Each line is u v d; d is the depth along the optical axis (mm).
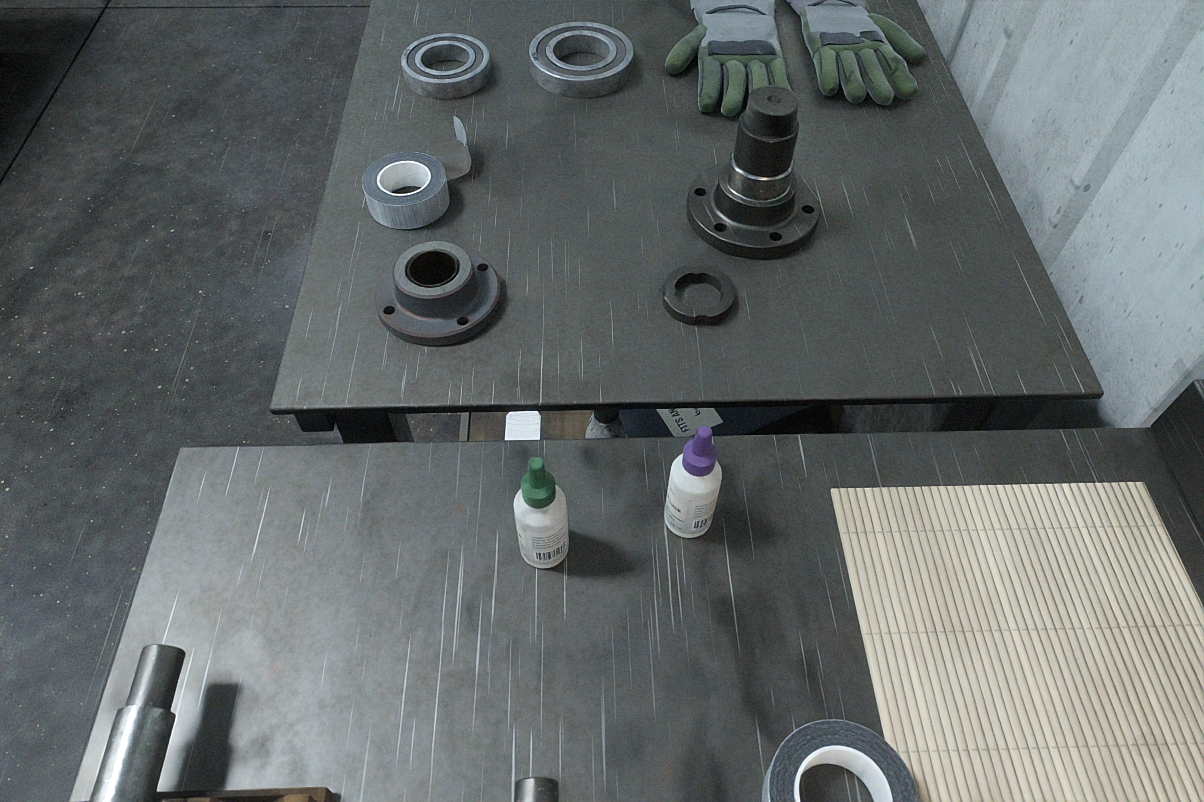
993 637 536
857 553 569
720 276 767
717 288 772
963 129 920
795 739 471
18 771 1321
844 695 517
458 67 979
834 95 955
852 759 474
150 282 1947
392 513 587
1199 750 496
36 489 1621
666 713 509
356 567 563
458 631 538
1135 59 736
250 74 2442
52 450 1673
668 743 499
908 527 581
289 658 526
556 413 1484
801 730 474
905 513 588
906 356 729
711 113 932
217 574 559
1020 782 485
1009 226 828
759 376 714
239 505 590
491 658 528
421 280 763
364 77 965
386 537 576
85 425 1710
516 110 931
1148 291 720
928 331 746
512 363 719
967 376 716
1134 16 737
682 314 740
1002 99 967
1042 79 876
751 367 719
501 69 978
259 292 1933
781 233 795
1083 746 497
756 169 761
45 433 1697
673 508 555
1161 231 708
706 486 527
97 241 2026
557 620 543
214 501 591
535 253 798
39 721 1366
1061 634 537
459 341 733
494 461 614
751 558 570
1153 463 619
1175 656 530
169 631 536
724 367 719
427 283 774
